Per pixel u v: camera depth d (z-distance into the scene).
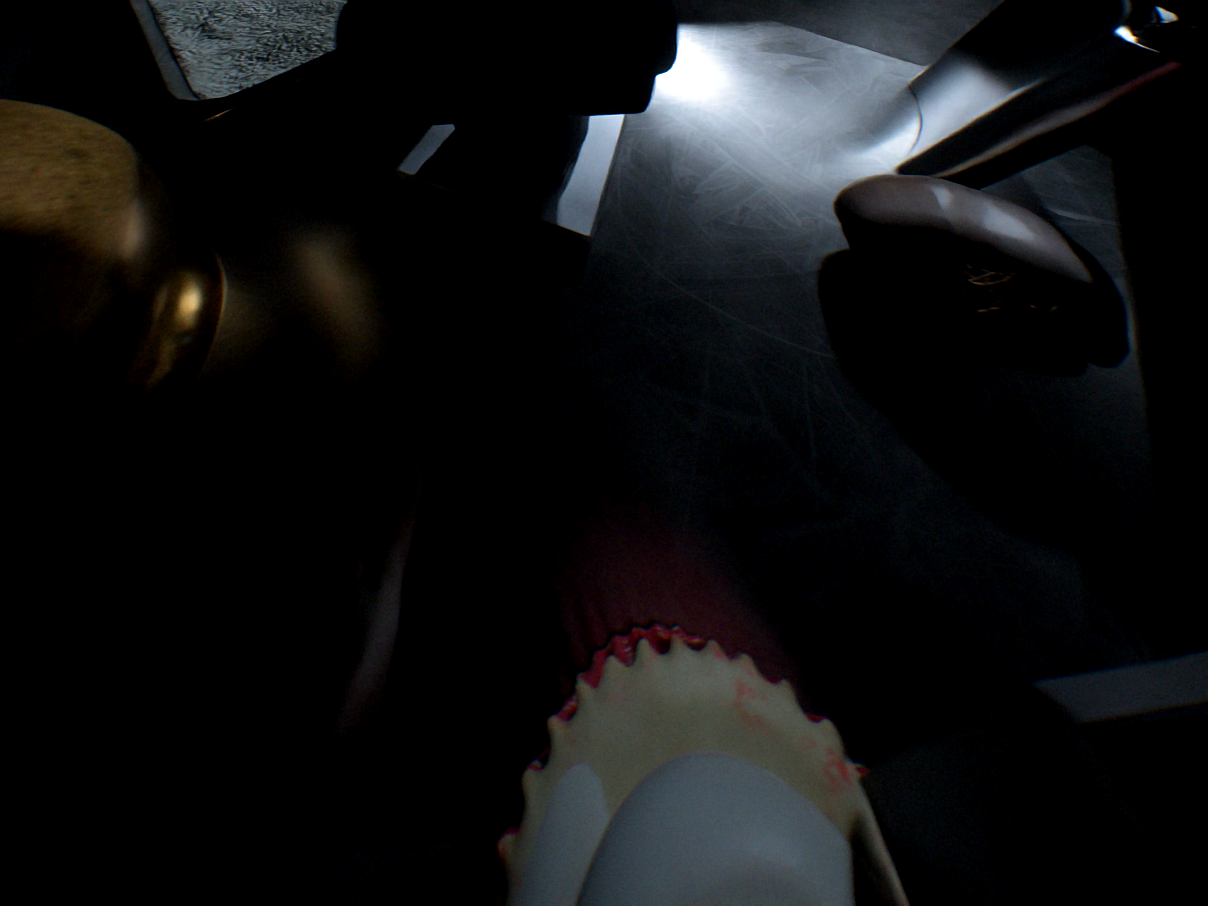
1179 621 0.082
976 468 0.100
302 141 0.205
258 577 0.067
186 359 0.127
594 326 0.130
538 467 0.105
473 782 0.073
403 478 0.091
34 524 0.099
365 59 0.077
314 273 0.150
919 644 0.081
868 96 0.209
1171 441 0.133
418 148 0.181
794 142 0.187
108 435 0.110
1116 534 0.091
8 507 0.073
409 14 0.079
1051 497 0.096
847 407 0.111
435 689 0.080
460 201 0.168
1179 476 0.126
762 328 0.127
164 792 0.054
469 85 0.080
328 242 0.159
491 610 0.087
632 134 0.197
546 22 0.078
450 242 0.157
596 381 0.119
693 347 0.124
